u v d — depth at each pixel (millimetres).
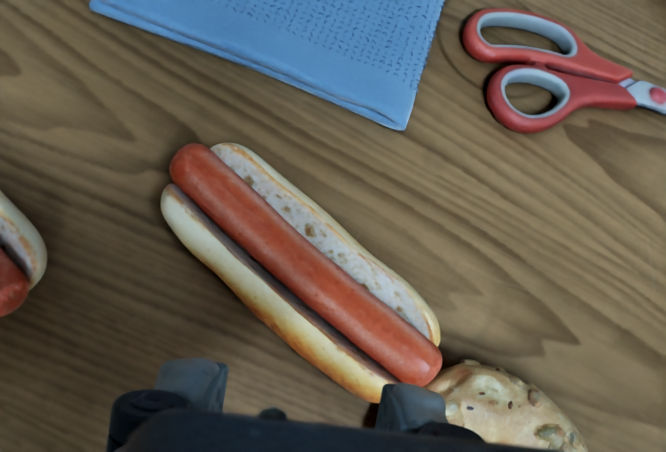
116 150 287
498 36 383
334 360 249
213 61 319
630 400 317
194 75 313
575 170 361
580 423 304
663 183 378
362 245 305
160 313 266
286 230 259
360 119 332
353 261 271
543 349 313
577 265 338
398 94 330
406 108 332
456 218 326
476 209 332
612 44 410
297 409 268
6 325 248
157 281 271
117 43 307
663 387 325
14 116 279
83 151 282
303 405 270
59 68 294
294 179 308
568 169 360
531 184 349
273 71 321
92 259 267
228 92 315
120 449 111
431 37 357
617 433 308
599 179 364
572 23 406
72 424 242
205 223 255
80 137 284
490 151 349
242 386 265
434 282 309
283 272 257
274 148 311
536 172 353
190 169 254
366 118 333
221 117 309
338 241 271
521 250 331
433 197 327
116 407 115
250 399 264
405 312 267
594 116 381
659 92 389
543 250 335
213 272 279
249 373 268
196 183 255
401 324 254
